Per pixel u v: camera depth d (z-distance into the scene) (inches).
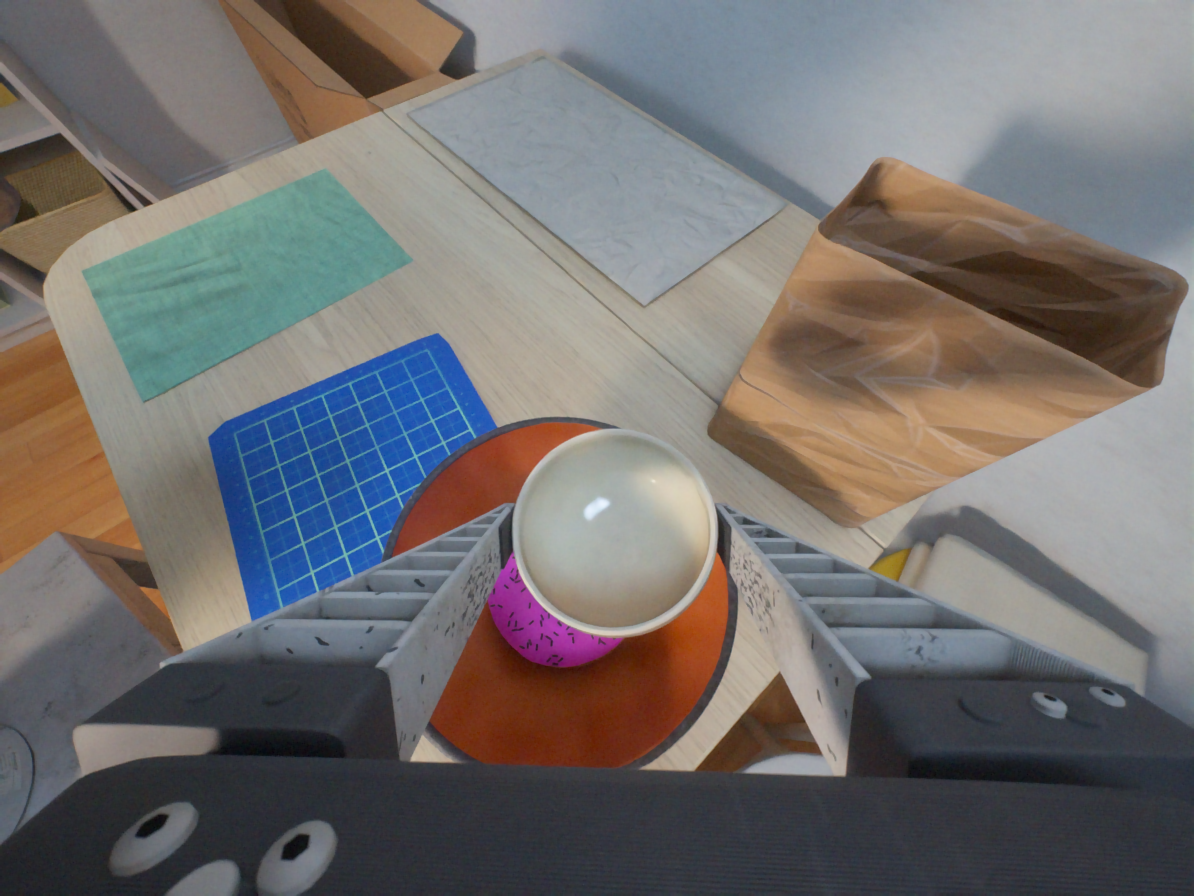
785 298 9.00
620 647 11.11
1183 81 12.13
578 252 18.31
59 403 48.84
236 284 17.76
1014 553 24.81
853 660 2.66
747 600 4.54
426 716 3.21
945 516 26.98
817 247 7.80
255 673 2.65
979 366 7.47
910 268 9.80
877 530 13.31
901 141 17.75
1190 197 13.17
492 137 21.98
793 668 3.39
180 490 13.90
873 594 3.76
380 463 14.22
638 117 22.87
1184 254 13.89
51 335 53.13
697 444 14.60
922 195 8.71
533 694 10.33
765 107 21.01
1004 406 7.68
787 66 19.29
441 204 20.03
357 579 3.92
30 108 43.80
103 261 18.30
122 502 43.73
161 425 14.95
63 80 48.95
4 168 49.82
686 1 20.94
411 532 10.38
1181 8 11.53
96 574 19.74
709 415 15.10
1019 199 16.07
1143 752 2.01
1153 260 14.46
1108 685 2.41
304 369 15.97
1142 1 11.90
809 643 3.11
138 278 17.87
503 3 30.23
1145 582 20.42
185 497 13.80
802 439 11.74
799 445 11.99
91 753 2.34
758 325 16.91
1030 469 21.42
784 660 3.57
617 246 18.49
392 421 14.92
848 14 16.71
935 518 27.67
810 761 19.99
